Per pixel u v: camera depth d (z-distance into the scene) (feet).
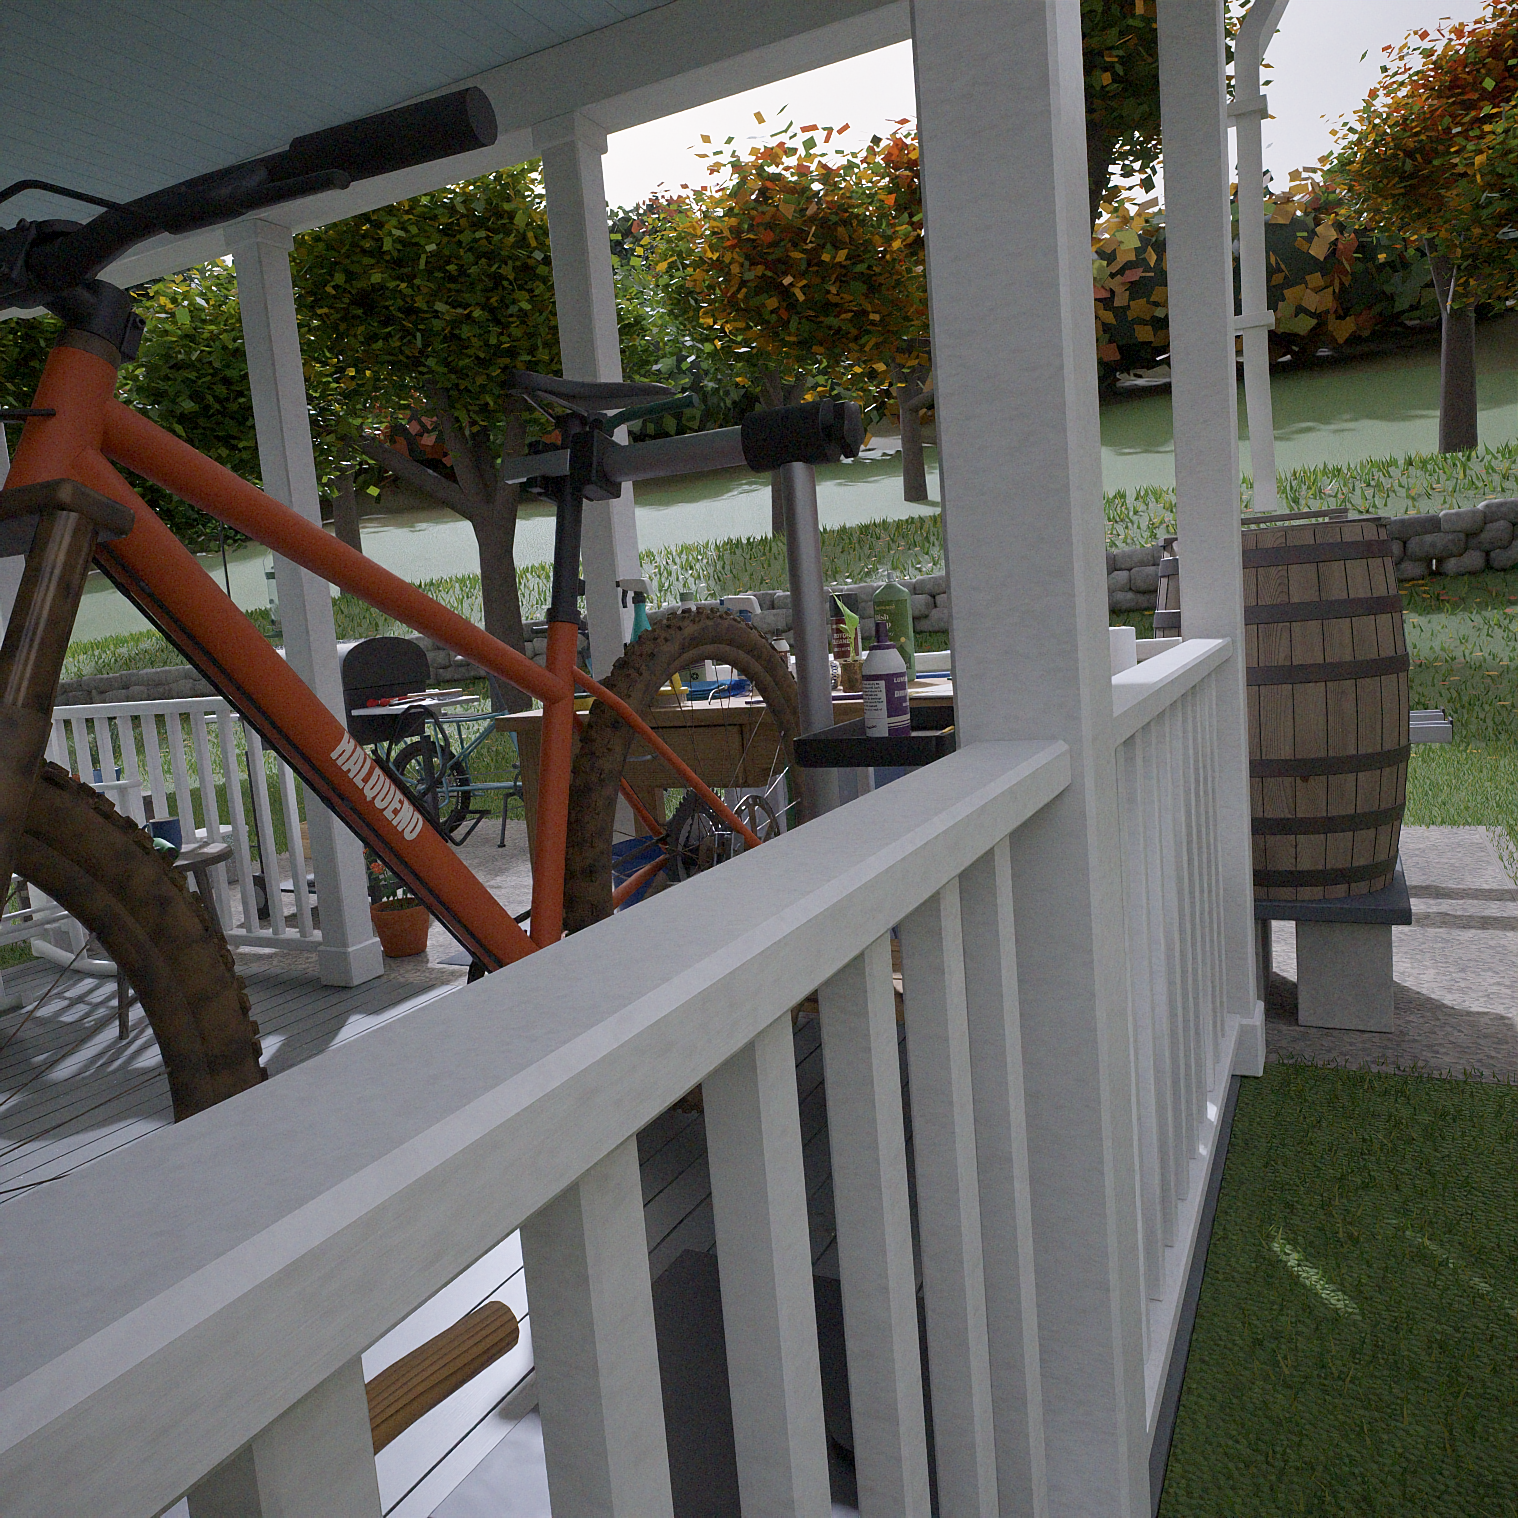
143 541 2.846
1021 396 2.887
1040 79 2.763
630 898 8.082
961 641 3.044
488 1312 2.188
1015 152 2.812
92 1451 0.636
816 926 1.515
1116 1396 3.150
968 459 2.968
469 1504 4.419
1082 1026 3.044
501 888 15.419
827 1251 6.024
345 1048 1.097
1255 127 7.284
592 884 4.532
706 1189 6.787
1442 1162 6.429
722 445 4.195
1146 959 4.515
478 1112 0.940
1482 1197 6.045
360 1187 0.827
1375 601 8.000
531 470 4.524
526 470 4.535
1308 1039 8.252
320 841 11.377
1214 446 7.282
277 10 8.165
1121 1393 3.154
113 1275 0.720
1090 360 3.038
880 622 3.797
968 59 2.830
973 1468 2.401
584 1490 1.244
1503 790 16.364
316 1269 0.775
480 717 18.727
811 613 4.150
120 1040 10.401
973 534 2.990
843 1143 1.967
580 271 9.156
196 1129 0.935
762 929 1.409
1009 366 2.890
